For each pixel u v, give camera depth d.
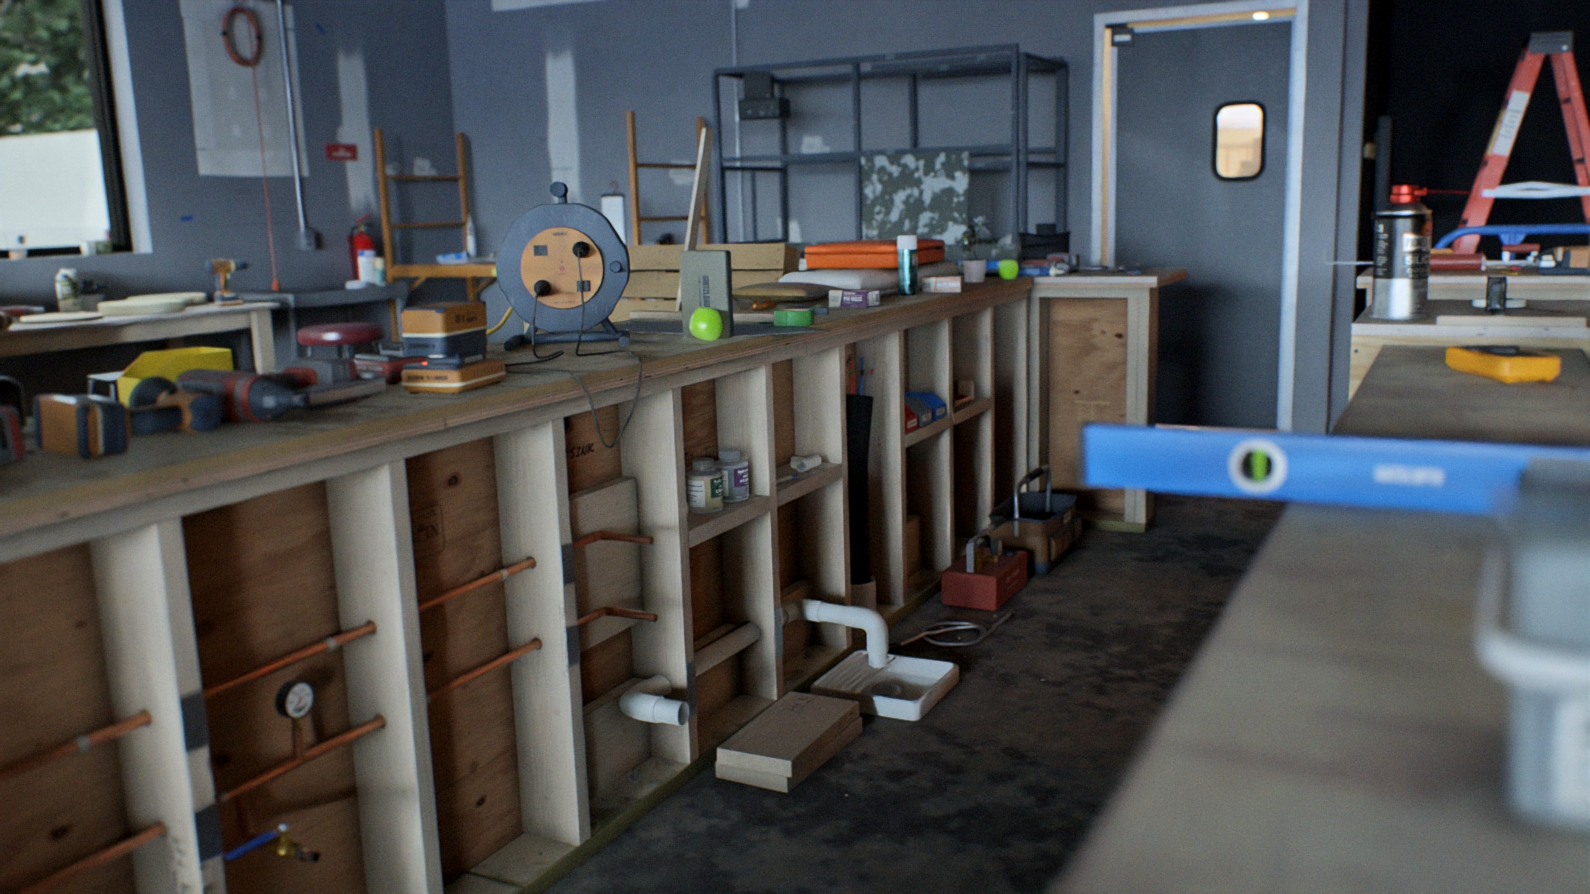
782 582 3.534
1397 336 2.325
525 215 2.840
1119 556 4.560
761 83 6.612
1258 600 0.911
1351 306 6.432
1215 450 1.228
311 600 2.080
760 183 7.585
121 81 6.501
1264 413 6.610
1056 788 2.797
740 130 7.582
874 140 7.218
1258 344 6.562
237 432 1.884
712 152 7.691
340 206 7.708
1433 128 7.806
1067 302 4.971
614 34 7.850
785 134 7.389
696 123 7.545
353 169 7.780
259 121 7.045
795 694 3.172
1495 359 1.846
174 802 1.753
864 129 7.233
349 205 7.769
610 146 8.005
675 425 2.751
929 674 3.455
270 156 7.241
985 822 2.655
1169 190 6.601
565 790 2.521
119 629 1.739
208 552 1.903
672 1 7.633
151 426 1.781
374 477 2.039
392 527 2.041
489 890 2.375
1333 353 6.509
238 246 7.088
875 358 3.843
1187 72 6.465
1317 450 1.184
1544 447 1.105
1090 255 6.790
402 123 8.111
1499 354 1.872
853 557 3.740
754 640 3.219
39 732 1.690
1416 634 0.832
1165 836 0.582
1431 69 7.756
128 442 1.828
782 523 3.514
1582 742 0.564
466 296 8.717
